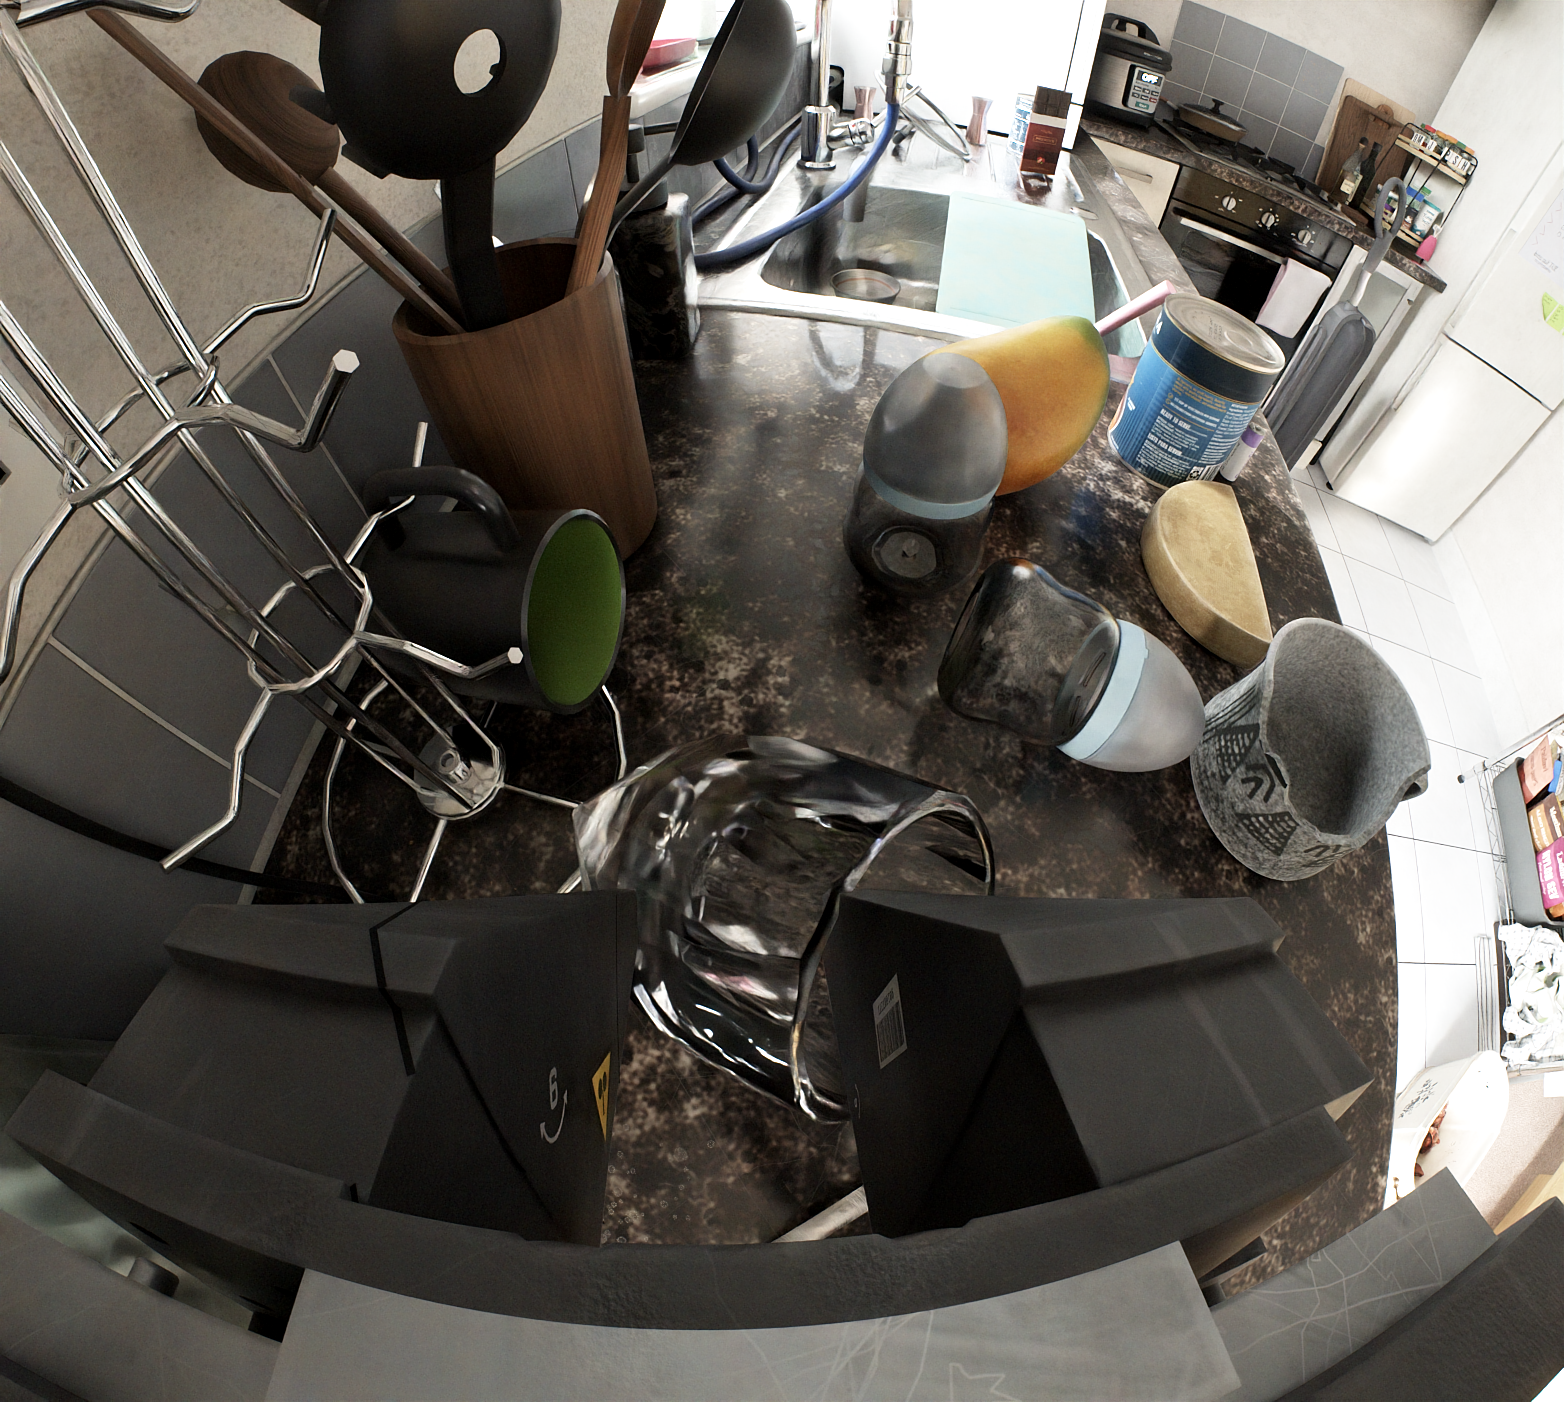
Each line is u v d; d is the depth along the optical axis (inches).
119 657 6.42
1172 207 49.38
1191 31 41.05
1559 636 41.77
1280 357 11.69
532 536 8.25
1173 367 12.47
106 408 5.32
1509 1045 30.18
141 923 7.04
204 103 3.46
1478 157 28.91
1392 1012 8.54
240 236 6.38
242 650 5.91
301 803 10.64
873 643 12.47
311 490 9.86
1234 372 11.42
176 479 6.81
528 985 2.10
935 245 27.90
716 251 19.86
